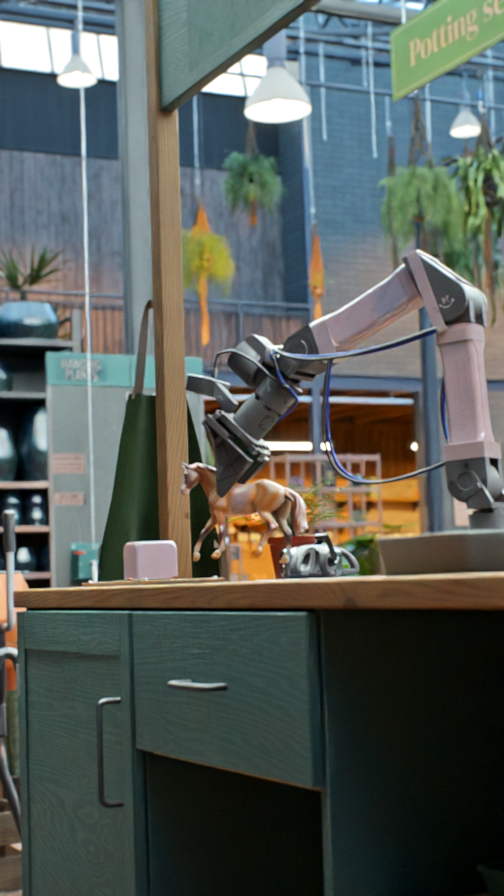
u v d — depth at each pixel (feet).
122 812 7.821
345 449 70.141
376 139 60.766
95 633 8.163
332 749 6.024
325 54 54.502
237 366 7.787
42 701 9.002
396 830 6.116
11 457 37.721
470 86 63.053
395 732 6.157
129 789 7.700
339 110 60.131
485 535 5.260
